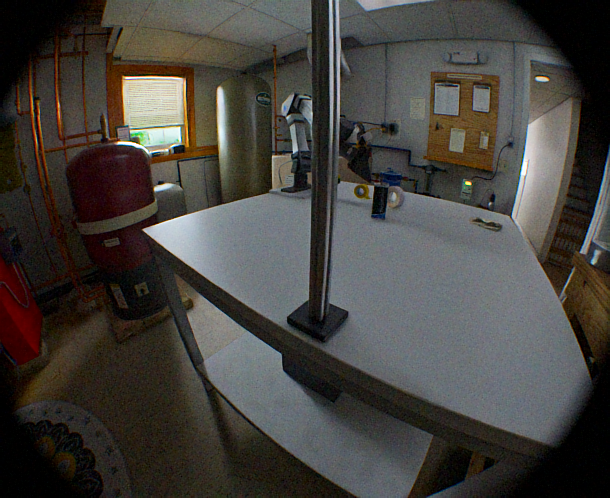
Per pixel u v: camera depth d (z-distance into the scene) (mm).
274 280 392
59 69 940
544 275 362
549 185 2000
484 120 1356
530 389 156
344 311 300
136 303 1287
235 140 2110
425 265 430
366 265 436
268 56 2094
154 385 967
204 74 2216
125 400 847
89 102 1323
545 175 2165
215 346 1271
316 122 196
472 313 290
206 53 1819
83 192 905
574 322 354
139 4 786
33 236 1254
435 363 221
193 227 638
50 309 1291
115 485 463
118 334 1168
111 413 760
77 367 941
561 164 1638
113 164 947
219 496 538
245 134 2093
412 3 905
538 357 189
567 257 1817
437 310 305
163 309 1429
